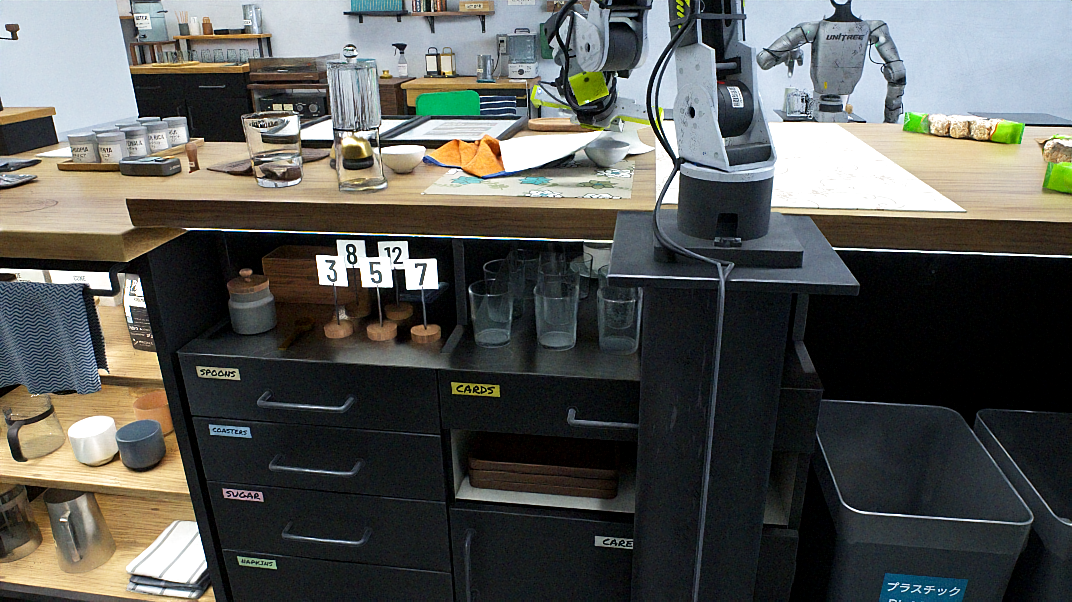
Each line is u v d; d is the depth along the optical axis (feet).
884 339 5.109
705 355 2.407
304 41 14.601
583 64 2.842
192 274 3.967
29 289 3.605
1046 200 3.086
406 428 3.725
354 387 3.680
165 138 5.233
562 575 3.931
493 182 3.512
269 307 3.974
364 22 14.288
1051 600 3.502
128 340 4.381
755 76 2.344
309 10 14.358
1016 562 3.739
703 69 2.289
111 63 9.504
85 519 4.802
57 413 5.048
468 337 3.889
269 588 4.305
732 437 2.513
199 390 3.836
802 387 3.324
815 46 9.676
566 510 3.847
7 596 4.739
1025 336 4.950
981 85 13.055
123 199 4.021
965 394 5.170
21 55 8.139
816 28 9.532
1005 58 12.833
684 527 2.682
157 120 5.461
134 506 5.523
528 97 13.007
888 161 3.837
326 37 14.507
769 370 2.467
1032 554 3.583
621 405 3.489
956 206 2.983
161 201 3.349
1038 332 4.926
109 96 9.505
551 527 3.822
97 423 4.556
